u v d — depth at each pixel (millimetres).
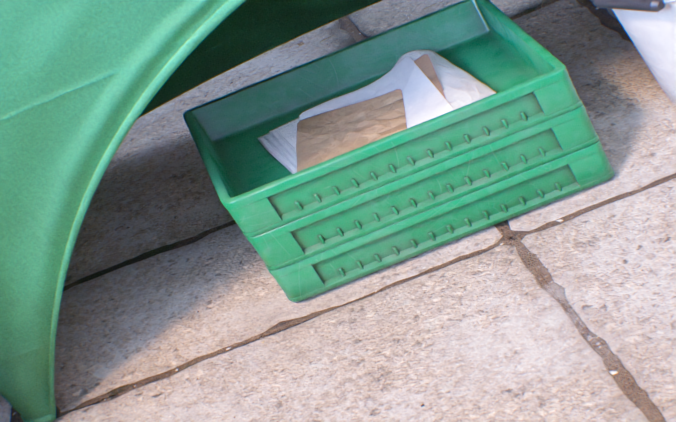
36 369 1660
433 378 1546
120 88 1466
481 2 1871
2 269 1578
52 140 1491
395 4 2412
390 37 1893
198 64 2230
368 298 1713
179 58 1459
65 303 1947
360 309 1700
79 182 1526
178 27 1441
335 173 1664
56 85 1451
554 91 1656
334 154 1753
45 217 1544
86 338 1854
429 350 1589
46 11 1403
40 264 1577
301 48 2390
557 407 1441
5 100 1450
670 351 1452
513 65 1813
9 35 1409
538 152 1706
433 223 1730
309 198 1676
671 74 1770
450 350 1577
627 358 1465
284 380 1633
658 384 1417
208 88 2382
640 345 1475
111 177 2225
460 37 1914
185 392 1679
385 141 1646
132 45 1445
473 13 1899
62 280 1598
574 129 1691
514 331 1566
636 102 1883
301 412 1574
